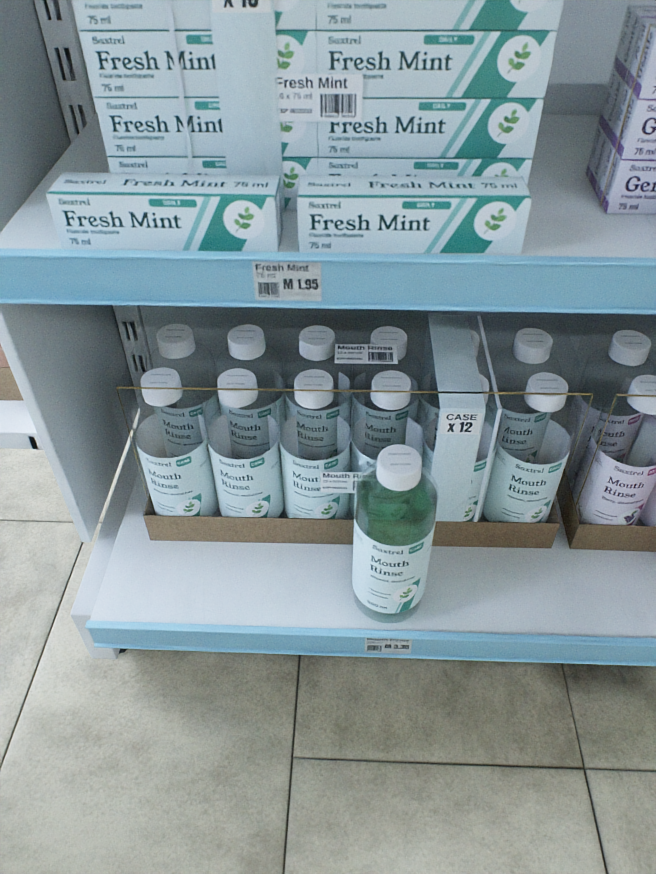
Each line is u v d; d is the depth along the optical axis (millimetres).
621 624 679
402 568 615
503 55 438
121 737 751
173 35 435
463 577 720
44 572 907
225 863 663
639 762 728
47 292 485
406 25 428
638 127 466
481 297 473
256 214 452
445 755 735
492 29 429
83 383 745
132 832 683
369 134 475
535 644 668
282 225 491
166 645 698
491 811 695
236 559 738
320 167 492
